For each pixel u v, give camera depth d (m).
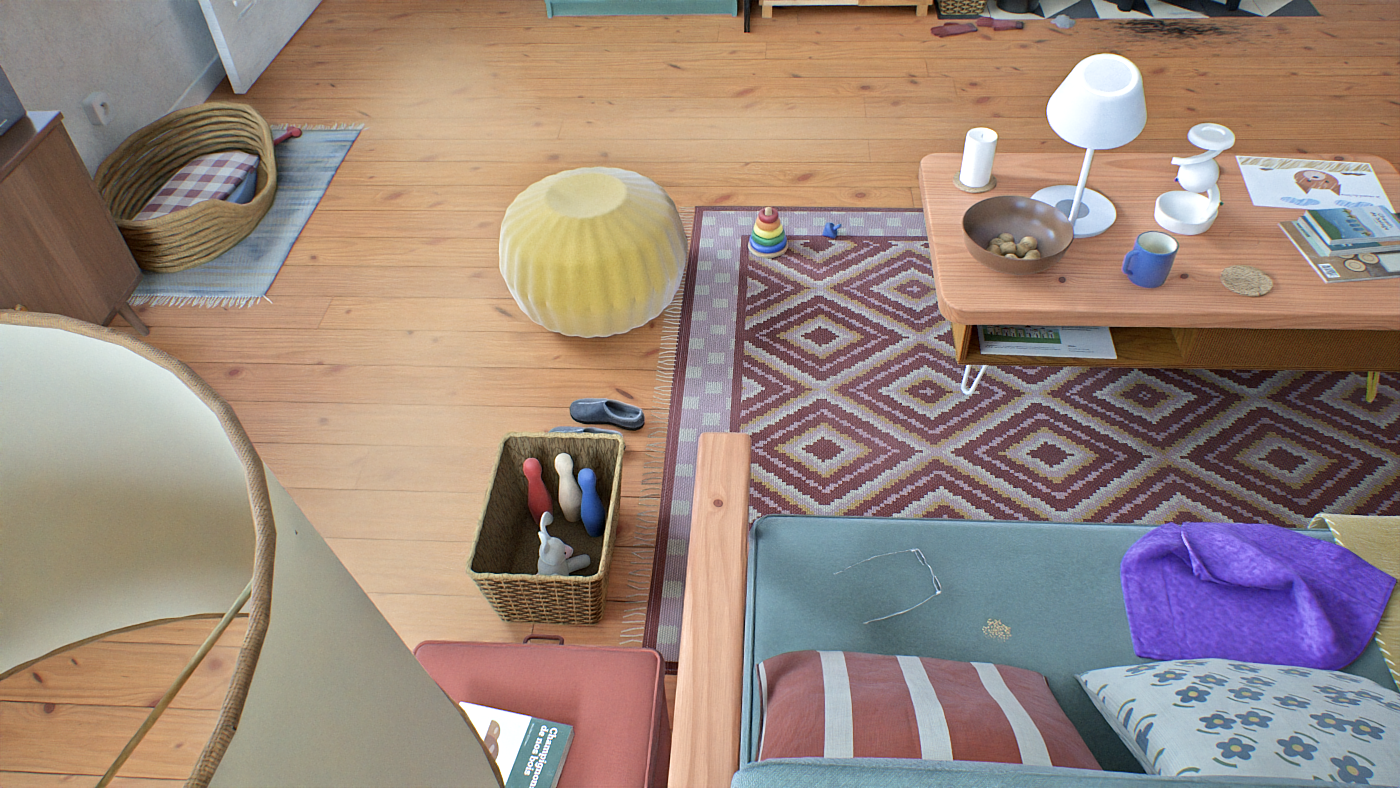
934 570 1.654
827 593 1.633
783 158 3.327
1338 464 2.324
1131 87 2.039
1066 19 3.920
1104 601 1.601
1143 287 2.140
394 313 2.844
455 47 3.980
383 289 2.922
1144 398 2.494
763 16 4.054
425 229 3.123
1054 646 1.543
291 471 2.440
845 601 1.619
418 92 3.736
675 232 2.628
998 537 1.701
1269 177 2.405
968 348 2.292
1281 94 3.490
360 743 0.346
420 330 2.789
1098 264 2.200
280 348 2.758
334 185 3.317
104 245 2.592
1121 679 1.398
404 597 2.172
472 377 2.647
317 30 4.134
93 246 2.551
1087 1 4.050
